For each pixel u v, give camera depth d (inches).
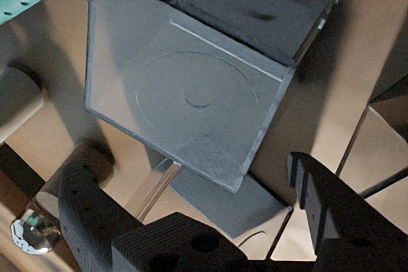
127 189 16.83
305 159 6.70
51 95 15.30
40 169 18.76
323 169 6.45
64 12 12.67
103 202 5.72
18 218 14.24
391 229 5.32
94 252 5.04
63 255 19.98
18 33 14.08
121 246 4.33
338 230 5.30
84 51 13.29
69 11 12.56
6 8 11.69
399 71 9.51
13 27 14.01
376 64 9.64
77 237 5.43
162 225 4.59
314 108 11.01
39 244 14.15
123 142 15.17
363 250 4.24
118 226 5.32
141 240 4.37
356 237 5.16
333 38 9.70
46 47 13.91
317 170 6.43
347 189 6.04
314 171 6.40
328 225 5.66
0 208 19.23
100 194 5.86
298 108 11.21
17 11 11.88
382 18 8.99
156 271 4.12
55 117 15.99
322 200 5.81
